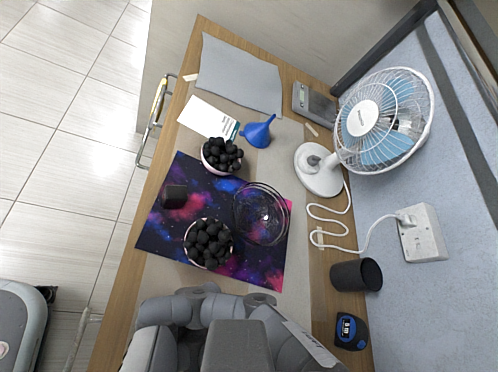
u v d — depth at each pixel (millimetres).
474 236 474
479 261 457
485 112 513
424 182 588
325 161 700
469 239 479
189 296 126
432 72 647
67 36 1460
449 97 589
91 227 1134
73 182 1173
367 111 517
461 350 446
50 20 1450
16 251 984
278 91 811
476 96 537
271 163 675
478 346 427
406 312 546
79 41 1483
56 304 976
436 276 513
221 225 472
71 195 1148
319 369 75
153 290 428
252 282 513
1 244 972
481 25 568
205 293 130
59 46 1412
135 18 1761
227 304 122
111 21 1652
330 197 723
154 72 1047
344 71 972
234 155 554
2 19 1323
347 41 868
